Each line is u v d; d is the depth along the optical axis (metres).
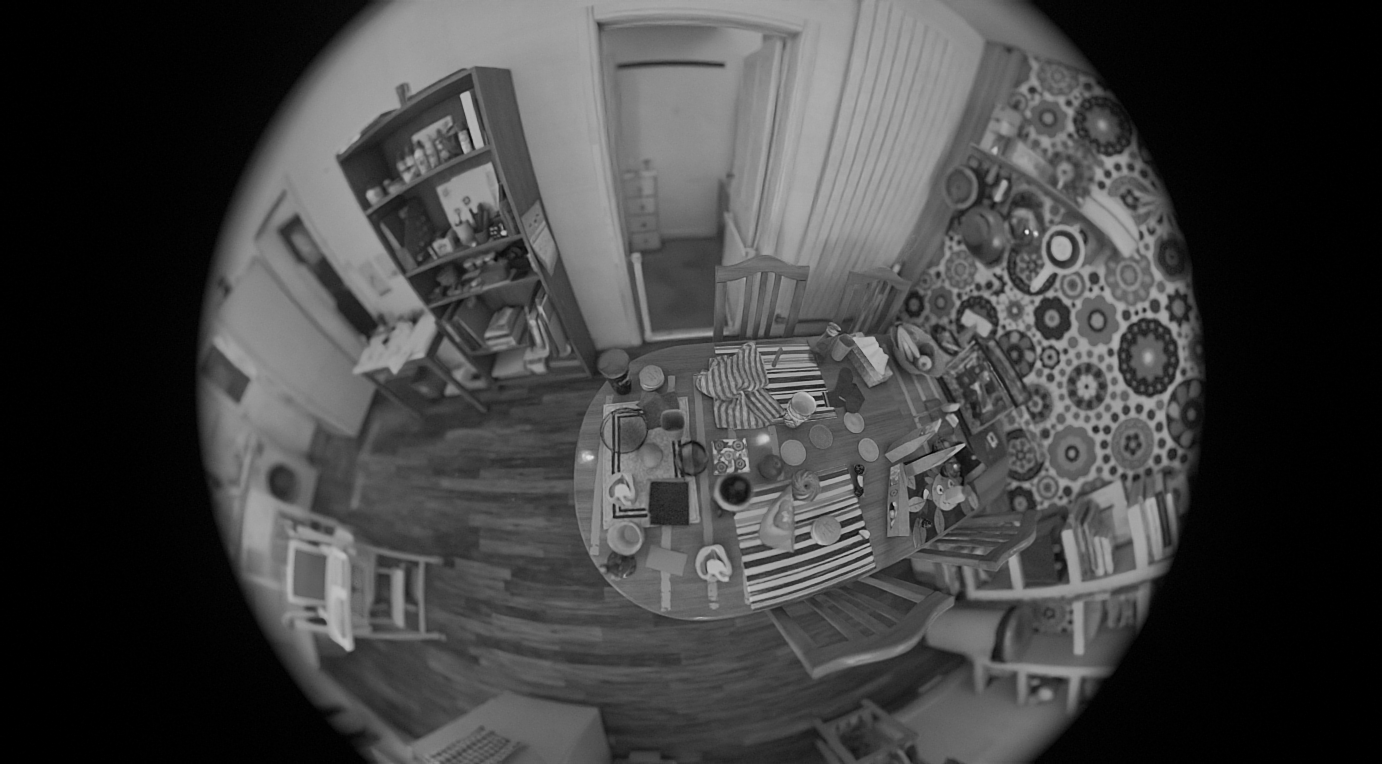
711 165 2.200
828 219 1.166
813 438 0.789
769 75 0.716
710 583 0.562
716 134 1.921
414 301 1.144
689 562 0.591
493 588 0.968
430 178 0.638
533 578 1.047
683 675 0.833
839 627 0.400
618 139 1.826
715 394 0.832
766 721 0.659
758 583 0.561
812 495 0.665
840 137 0.791
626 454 0.744
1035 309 0.621
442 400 1.599
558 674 0.758
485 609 0.885
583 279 1.399
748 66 0.923
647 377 0.843
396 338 1.034
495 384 1.623
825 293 1.629
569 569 1.105
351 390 1.235
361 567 0.480
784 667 0.848
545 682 0.714
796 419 0.741
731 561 0.595
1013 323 0.759
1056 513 0.467
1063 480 0.468
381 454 1.260
